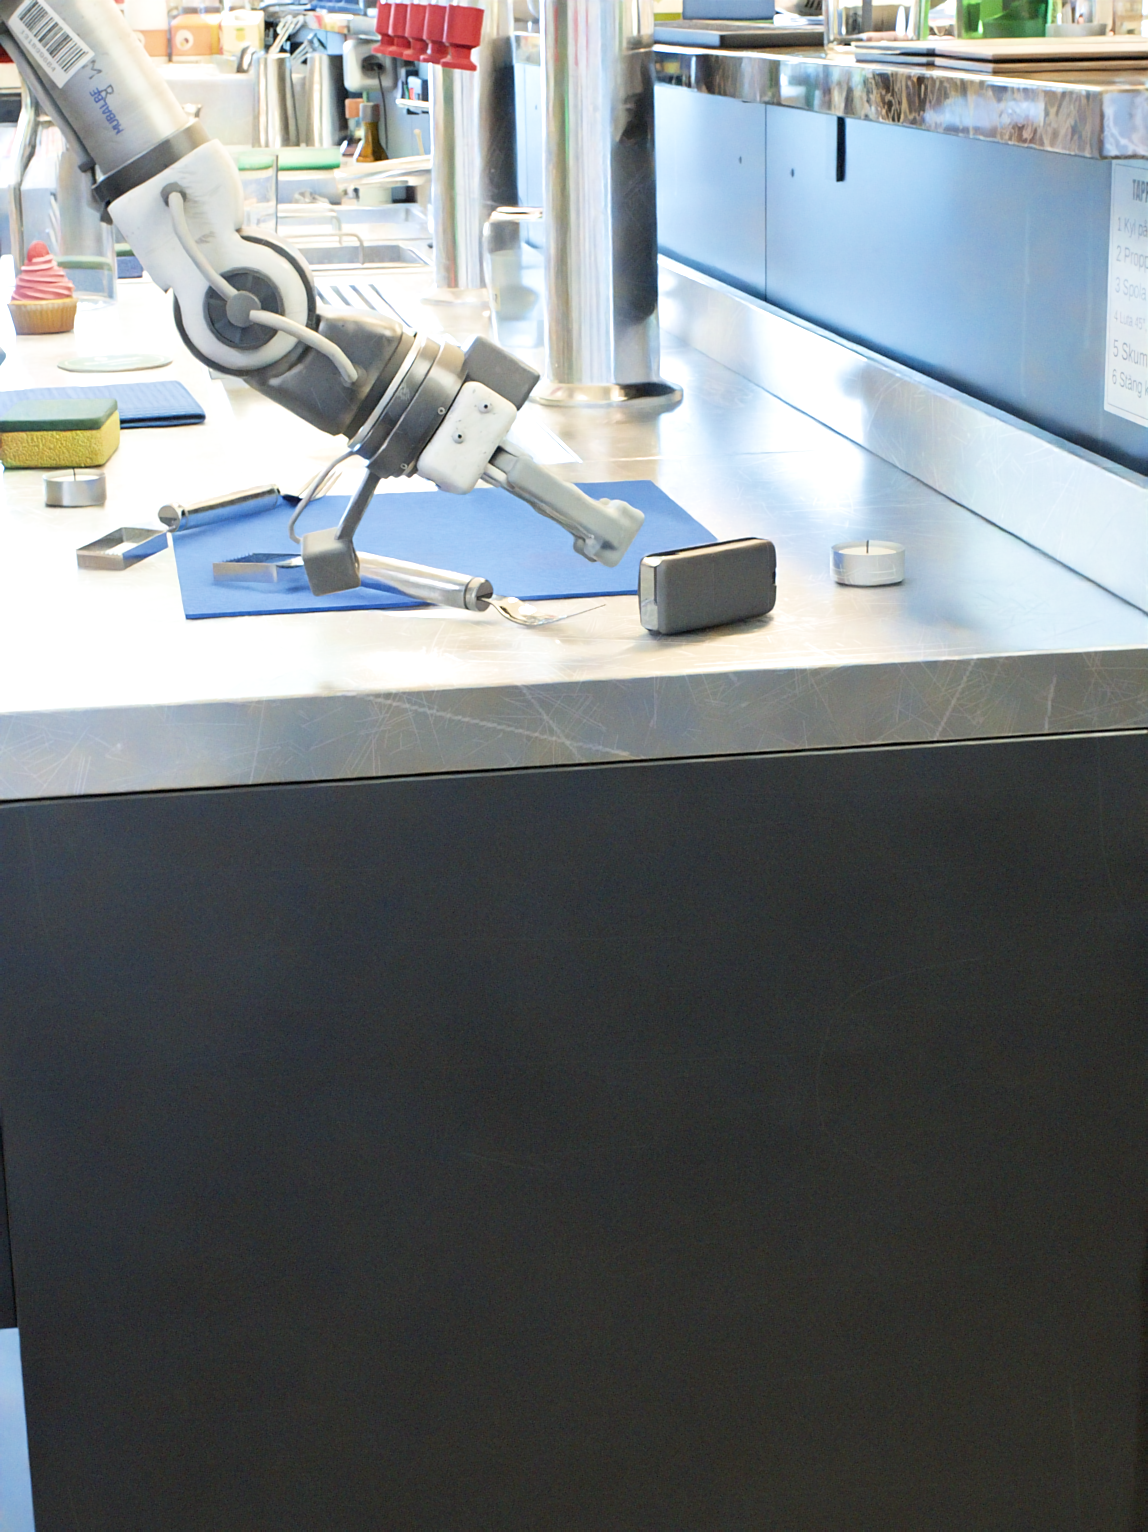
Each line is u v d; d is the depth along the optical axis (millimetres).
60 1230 1267
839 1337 1348
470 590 1352
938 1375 1363
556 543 1521
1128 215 1383
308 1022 1260
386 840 1243
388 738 1231
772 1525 1370
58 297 2508
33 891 1222
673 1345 1334
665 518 1585
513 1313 1316
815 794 1271
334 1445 1319
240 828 1230
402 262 3264
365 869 1245
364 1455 1323
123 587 1443
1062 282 1493
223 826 1229
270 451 2115
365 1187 1286
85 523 1619
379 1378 1313
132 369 2260
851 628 1321
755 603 1337
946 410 1633
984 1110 1329
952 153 1669
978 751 1279
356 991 1260
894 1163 1328
